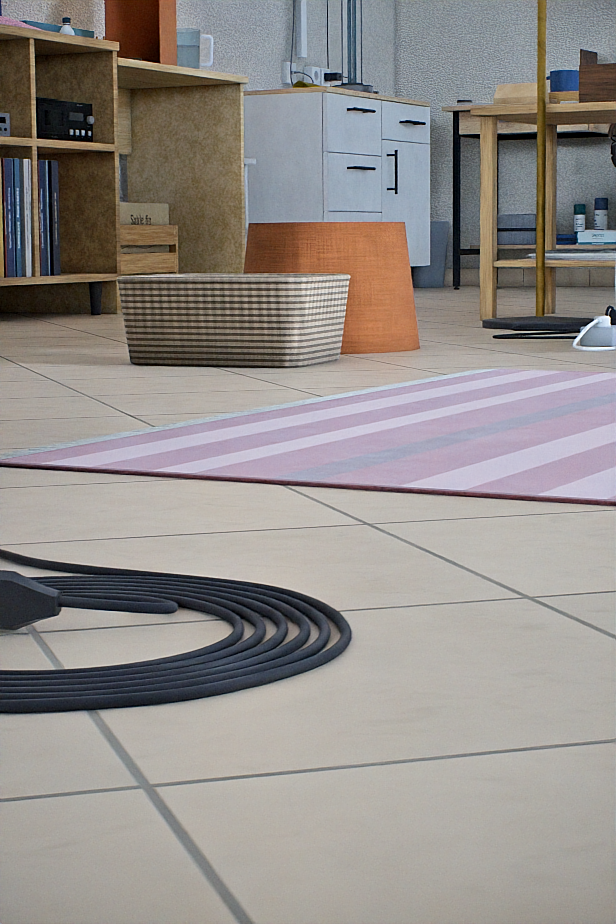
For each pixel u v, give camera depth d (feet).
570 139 25.125
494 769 2.518
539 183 14.286
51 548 4.337
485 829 2.264
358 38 25.144
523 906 2.002
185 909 2.002
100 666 3.053
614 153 22.820
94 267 17.399
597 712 2.813
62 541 4.436
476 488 5.187
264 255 11.506
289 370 10.006
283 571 4.017
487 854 2.172
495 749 2.616
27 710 2.829
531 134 25.123
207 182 19.661
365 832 2.256
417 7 25.962
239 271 19.600
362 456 5.957
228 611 3.493
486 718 2.784
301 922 1.961
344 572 4.000
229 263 19.647
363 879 2.091
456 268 24.421
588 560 4.122
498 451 6.065
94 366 10.436
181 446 6.281
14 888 2.070
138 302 10.383
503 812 2.330
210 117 19.552
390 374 9.663
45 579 3.859
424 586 3.833
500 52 25.457
